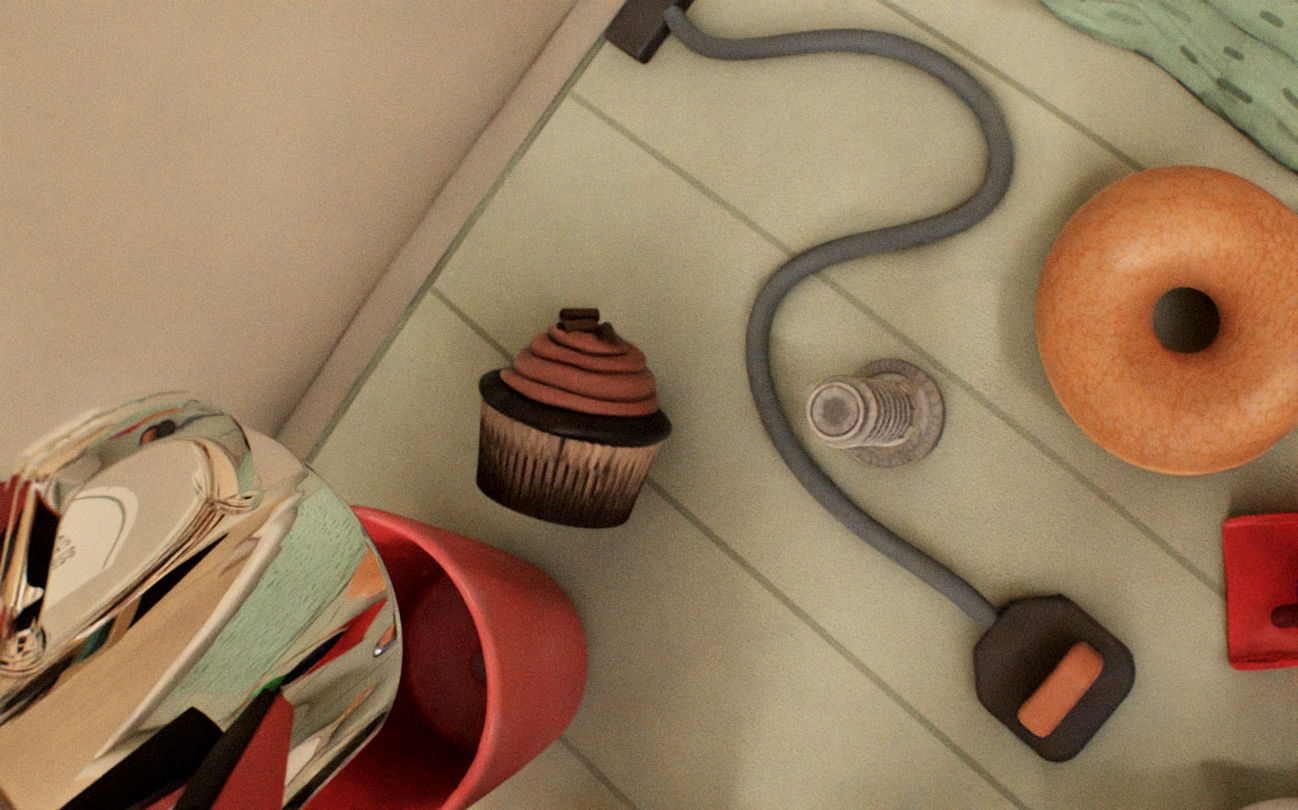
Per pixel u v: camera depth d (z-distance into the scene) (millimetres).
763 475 423
